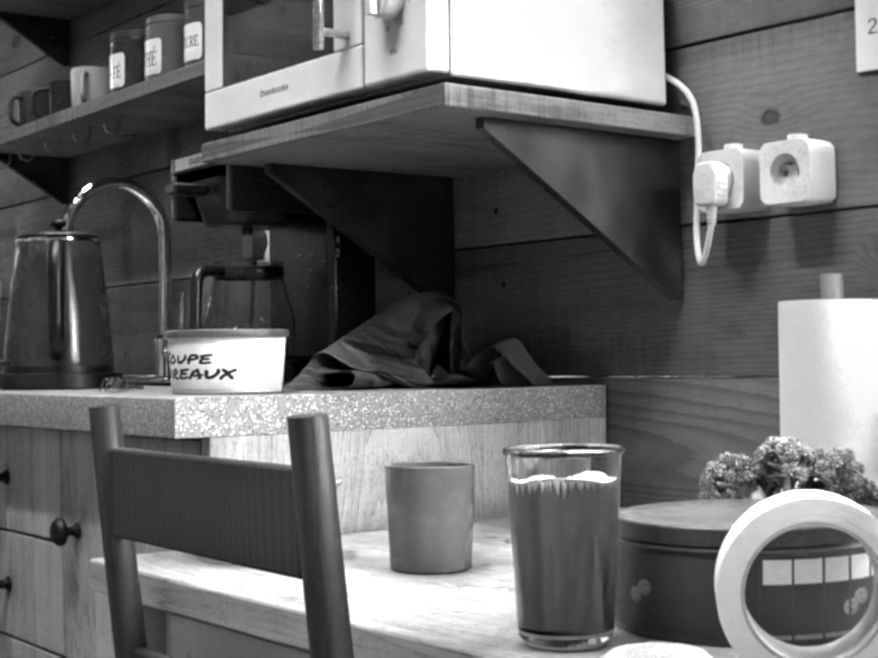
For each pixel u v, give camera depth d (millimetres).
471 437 1677
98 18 2985
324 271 2012
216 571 1281
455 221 2056
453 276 2049
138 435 1509
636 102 1667
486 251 2001
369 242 1961
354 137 1666
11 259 3348
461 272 2043
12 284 2022
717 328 1674
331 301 2003
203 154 1852
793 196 1528
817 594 906
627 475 1787
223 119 1800
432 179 2031
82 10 3011
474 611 1063
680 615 926
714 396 1677
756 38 1629
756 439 1628
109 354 2038
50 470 1785
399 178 1996
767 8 1614
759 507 813
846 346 1336
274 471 983
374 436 1593
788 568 904
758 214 1628
